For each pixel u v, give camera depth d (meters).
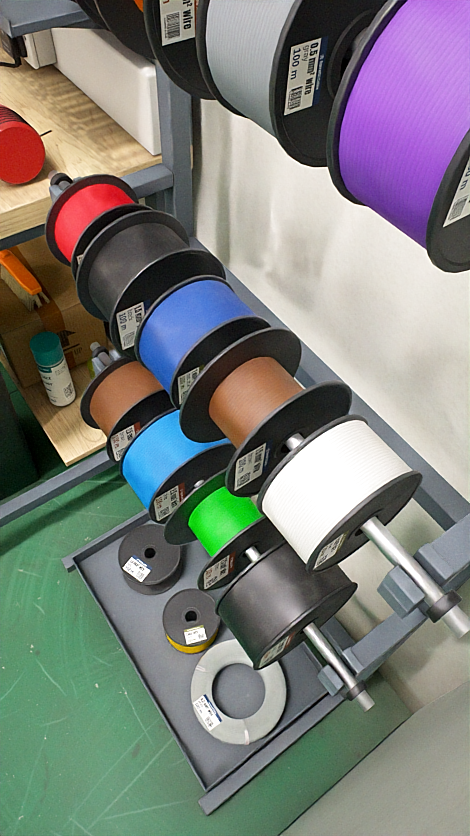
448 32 0.201
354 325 0.785
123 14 0.351
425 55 0.205
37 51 0.948
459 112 0.197
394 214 0.242
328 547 0.459
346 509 0.436
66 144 0.863
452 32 0.201
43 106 0.924
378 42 0.215
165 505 0.843
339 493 0.441
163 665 1.261
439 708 0.895
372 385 0.815
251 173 0.819
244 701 1.225
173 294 0.556
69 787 1.157
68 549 1.442
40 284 1.404
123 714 1.234
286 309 0.910
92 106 0.929
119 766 1.180
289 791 1.163
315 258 0.788
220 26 0.270
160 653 1.275
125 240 0.598
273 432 0.491
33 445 1.614
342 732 1.227
